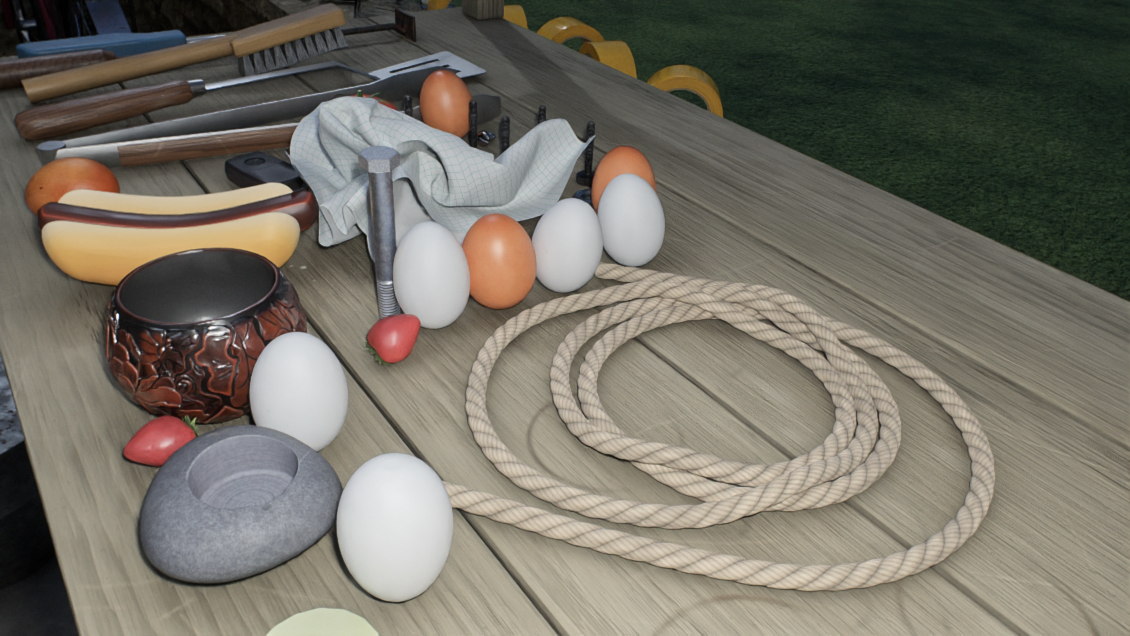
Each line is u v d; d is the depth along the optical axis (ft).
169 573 1.060
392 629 1.080
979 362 1.632
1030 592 1.174
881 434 1.394
